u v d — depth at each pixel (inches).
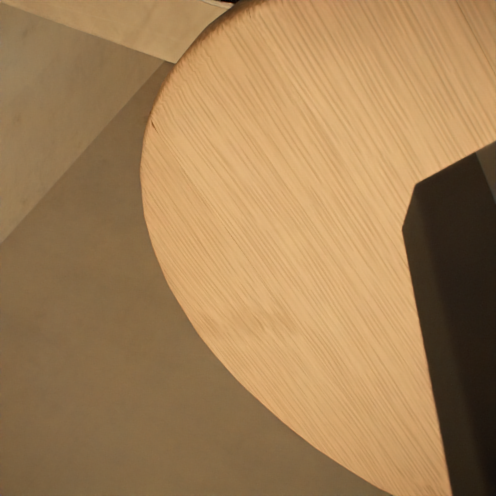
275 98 5.09
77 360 34.68
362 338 6.06
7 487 31.62
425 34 4.43
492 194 2.22
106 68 40.33
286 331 6.36
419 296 2.17
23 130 36.46
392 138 4.91
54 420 33.17
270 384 6.85
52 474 31.94
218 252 6.14
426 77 4.58
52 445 32.59
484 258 2.01
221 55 5.06
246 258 6.05
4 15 32.91
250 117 5.26
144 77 43.65
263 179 5.52
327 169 5.25
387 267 5.54
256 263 6.04
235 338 6.67
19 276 36.93
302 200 5.49
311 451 32.68
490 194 2.22
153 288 36.73
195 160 5.67
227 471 32.15
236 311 6.46
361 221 5.39
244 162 5.50
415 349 5.90
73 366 34.52
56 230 38.38
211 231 6.04
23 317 35.77
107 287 36.71
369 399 6.44
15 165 36.83
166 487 31.75
